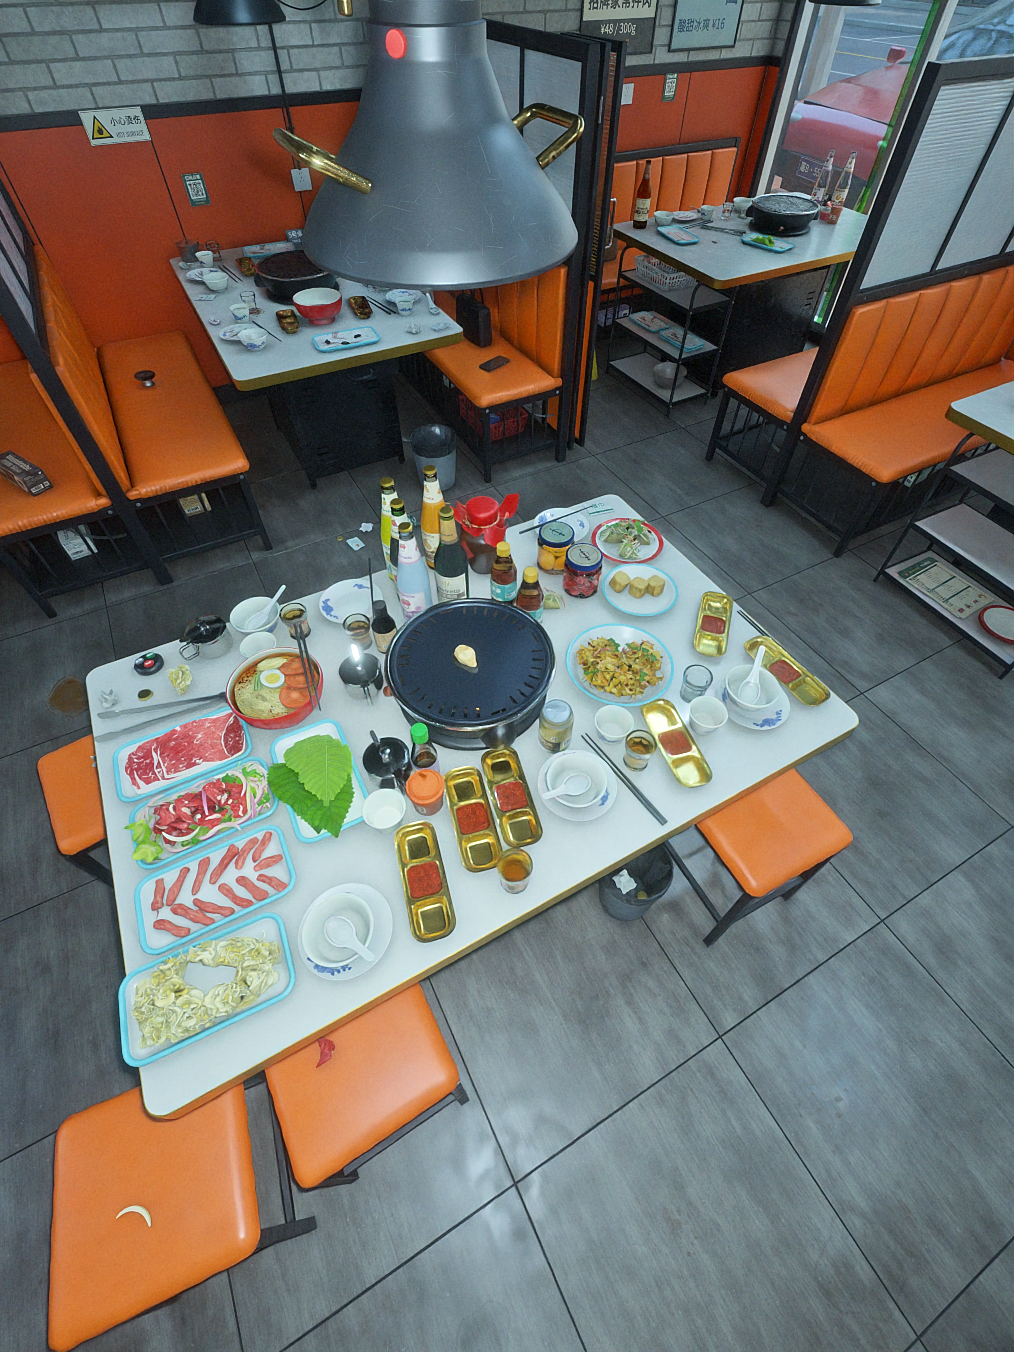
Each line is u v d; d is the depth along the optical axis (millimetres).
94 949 1692
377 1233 1331
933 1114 1470
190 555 2594
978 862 1865
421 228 572
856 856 1875
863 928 1741
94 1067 1519
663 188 3862
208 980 959
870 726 2178
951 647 2418
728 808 1487
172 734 1231
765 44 3665
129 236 2881
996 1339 1238
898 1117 1466
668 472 3170
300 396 2717
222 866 1062
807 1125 1455
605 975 1659
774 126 3891
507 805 1141
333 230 599
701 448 3315
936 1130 1451
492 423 3247
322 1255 1309
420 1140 1433
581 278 2588
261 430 3401
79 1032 1566
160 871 1052
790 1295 1275
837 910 1772
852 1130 1450
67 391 2014
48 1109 1465
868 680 2310
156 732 1230
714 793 1175
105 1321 947
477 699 1179
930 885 1821
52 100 2486
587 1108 1473
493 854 1094
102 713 1260
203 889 1048
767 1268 1300
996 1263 1308
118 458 2267
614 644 1336
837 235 3265
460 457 3244
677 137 3789
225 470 2405
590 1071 1521
